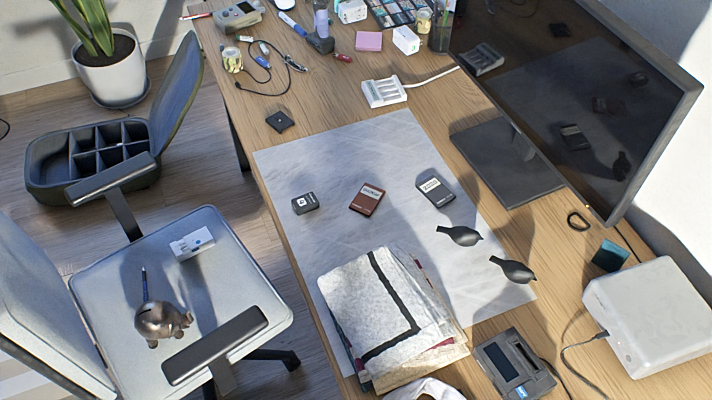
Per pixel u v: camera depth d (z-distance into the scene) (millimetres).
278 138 1444
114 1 2505
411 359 1057
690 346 1025
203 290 1491
